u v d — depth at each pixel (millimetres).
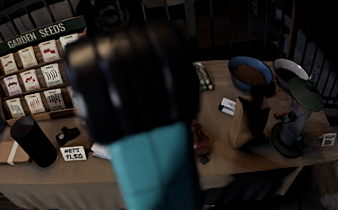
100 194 886
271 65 879
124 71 153
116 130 176
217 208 1335
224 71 933
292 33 706
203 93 893
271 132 686
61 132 985
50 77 970
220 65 962
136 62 150
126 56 151
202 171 715
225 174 684
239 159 694
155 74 151
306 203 1092
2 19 2449
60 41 902
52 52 935
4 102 1049
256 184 722
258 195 786
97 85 155
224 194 800
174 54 146
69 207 1048
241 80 780
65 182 841
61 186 869
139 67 150
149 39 152
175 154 189
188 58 146
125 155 190
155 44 149
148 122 174
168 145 186
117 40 155
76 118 1007
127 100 159
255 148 693
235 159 699
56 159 907
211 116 820
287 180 681
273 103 763
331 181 1059
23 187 929
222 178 709
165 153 189
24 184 901
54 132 998
